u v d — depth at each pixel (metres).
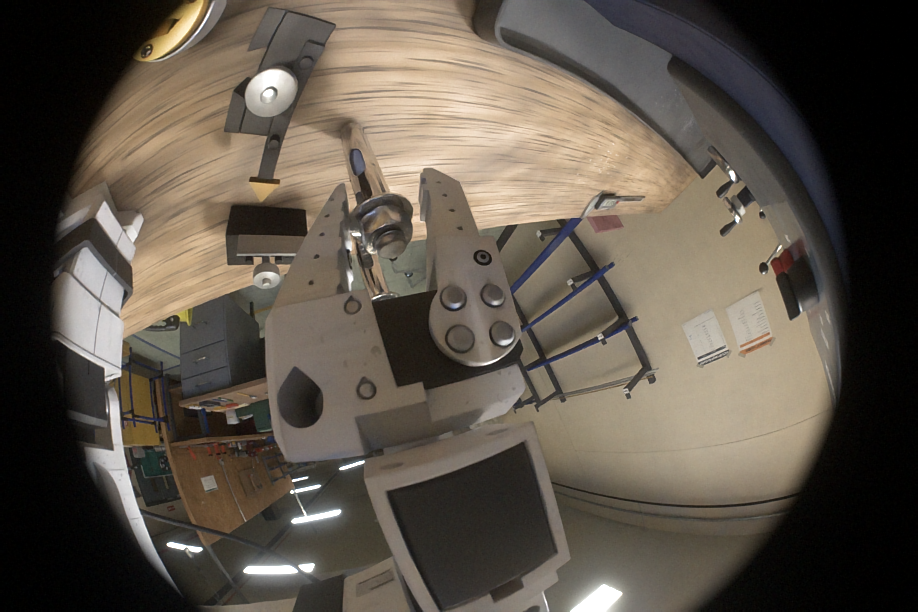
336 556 2.137
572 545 1.382
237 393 0.819
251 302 1.426
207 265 0.137
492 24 0.064
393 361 0.055
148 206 0.062
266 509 3.197
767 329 0.426
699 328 0.814
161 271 0.104
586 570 0.943
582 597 0.645
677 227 0.828
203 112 0.053
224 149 0.080
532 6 0.062
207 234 0.117
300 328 0.051
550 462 2.355
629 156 0.246
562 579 0.966
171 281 0.118
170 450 1.011
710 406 0.737
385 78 0.096
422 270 1.815
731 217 0.534
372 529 3.109
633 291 1.182
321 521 3.662
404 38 0.075
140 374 0.919
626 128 0.190
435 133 0.147
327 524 3.481
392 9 0.056
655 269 1.015
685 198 0.734
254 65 0.051
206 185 0.089
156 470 1.493
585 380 1.696
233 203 0.114
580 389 1.763
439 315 0.054
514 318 0.057
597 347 1.532
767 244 0.381
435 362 0.057
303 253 0.069
